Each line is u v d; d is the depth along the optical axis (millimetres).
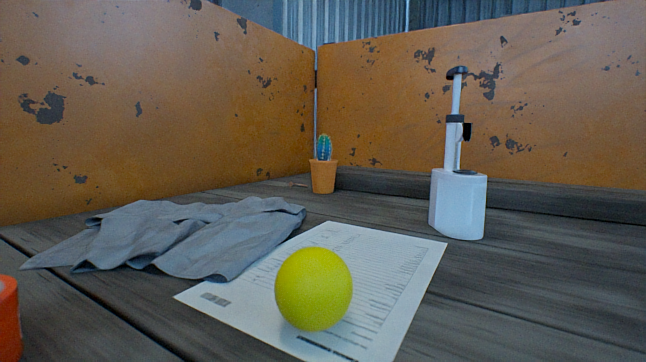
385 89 1065
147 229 394
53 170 522
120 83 602
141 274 324
